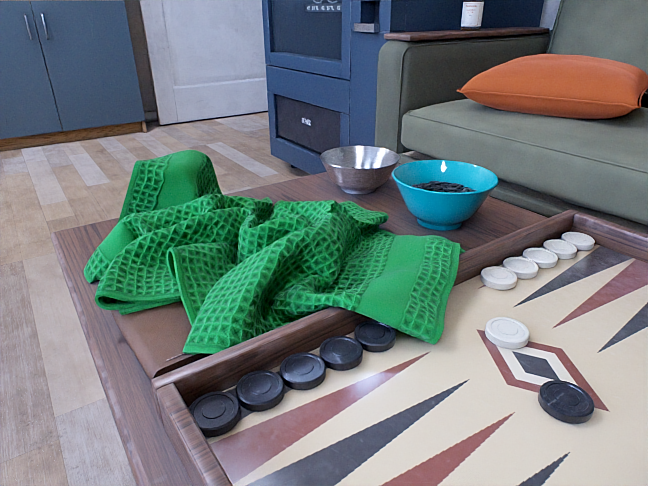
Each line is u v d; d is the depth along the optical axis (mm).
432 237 531
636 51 1285
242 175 2137
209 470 251
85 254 546
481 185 611
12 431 856
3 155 2459
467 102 1248
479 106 1208
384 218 578
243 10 3048
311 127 1878
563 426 309
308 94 1813
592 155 882
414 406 325
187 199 532
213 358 331
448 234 585
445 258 451
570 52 1432
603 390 337
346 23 1521
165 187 522
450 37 1300
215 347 348
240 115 3306
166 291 423
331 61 1642
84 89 2600
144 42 2970
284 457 289
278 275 416
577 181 898
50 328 1130
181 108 3054
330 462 286
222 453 292
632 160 833
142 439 312
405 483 273
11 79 2404
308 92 1809
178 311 412
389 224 613
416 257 457
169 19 2829
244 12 3056
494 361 365
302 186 745
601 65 1054
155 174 516
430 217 576
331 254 431
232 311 362
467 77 1381
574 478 275
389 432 306
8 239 1567
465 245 558
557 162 922
